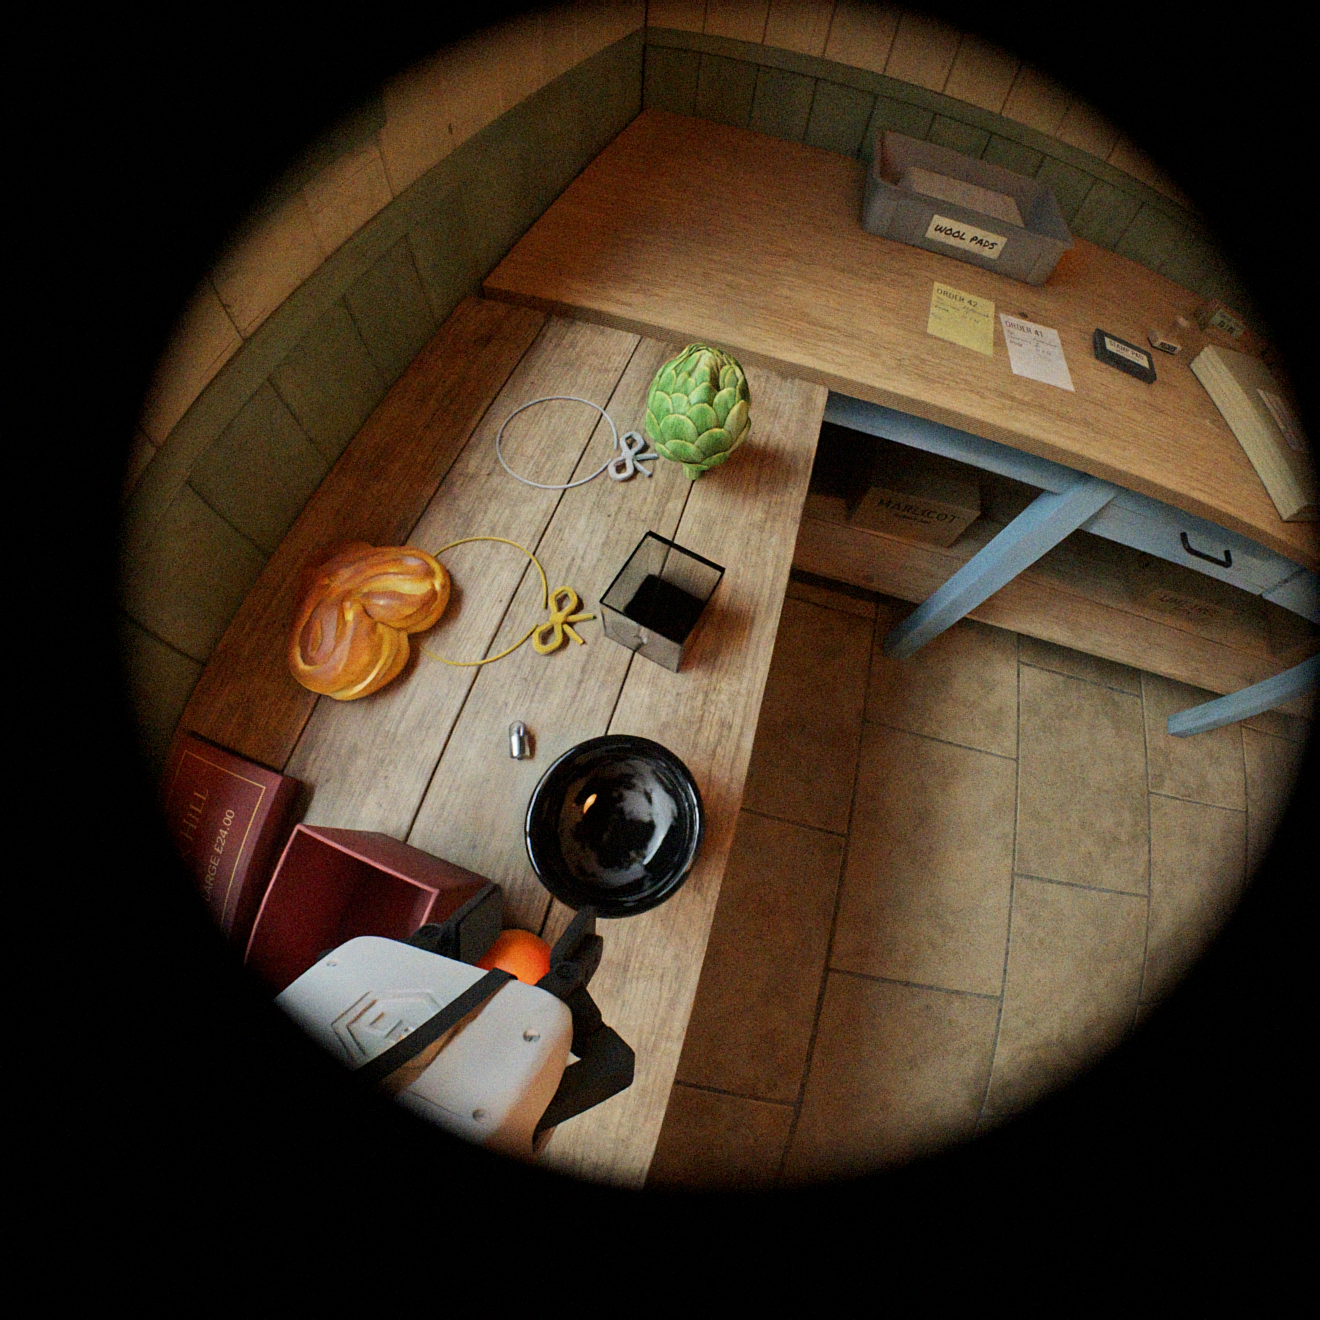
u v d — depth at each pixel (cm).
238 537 43.0
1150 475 68.4
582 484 55.3
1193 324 92.4
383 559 44.3
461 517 51.7
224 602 43.0
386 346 55.5
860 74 85.7
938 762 133.2
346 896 35.4
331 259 43.1
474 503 52.6
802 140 99.8
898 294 78.2
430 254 57.2
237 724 40.2
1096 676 150.6
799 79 89.6
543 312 66.4
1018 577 132.9
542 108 66.2
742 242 79.1
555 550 51.5
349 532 49.4
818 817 123.8
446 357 61.0
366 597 42.1
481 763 42.1
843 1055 101.7
